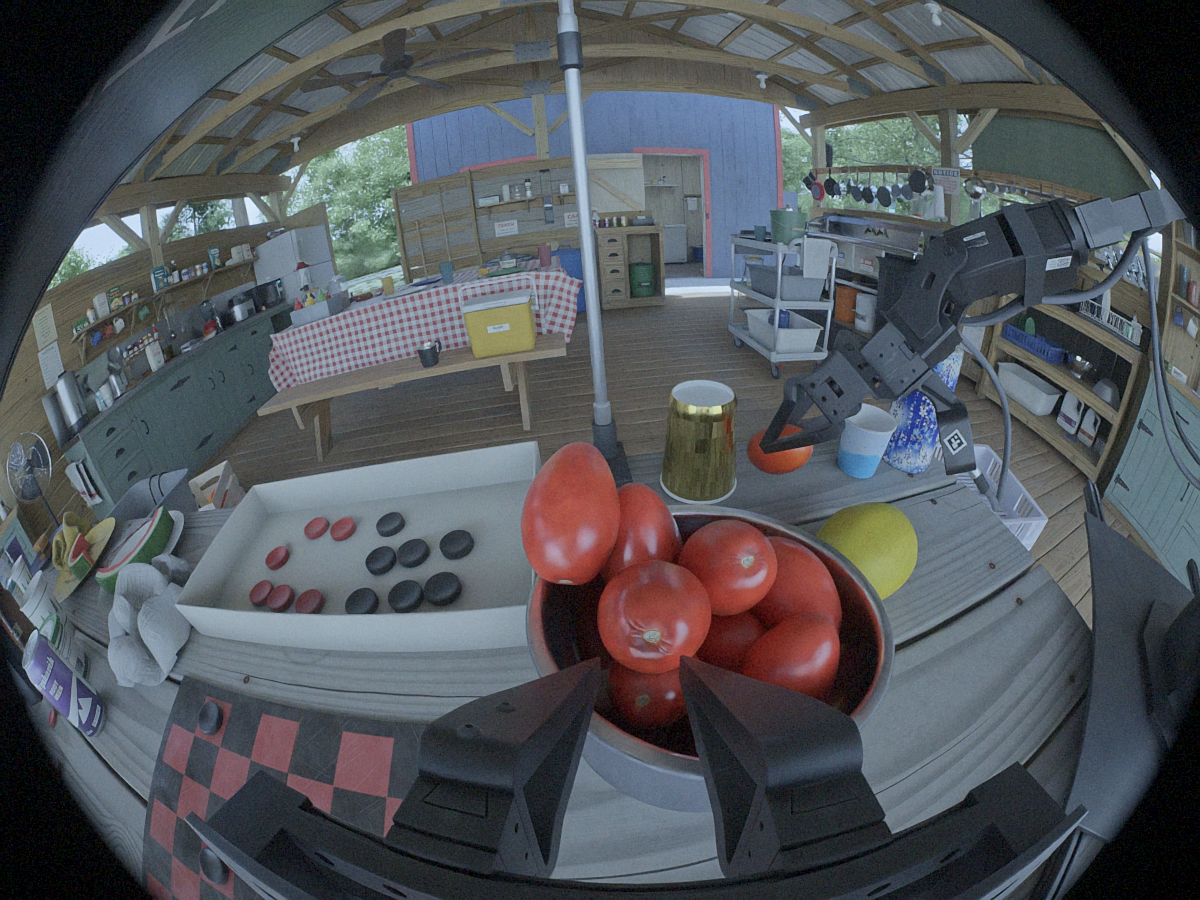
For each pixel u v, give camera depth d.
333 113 2.141
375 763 0.169
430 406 2.456
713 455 0.339
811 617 0.148
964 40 0.850
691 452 0.342
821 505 0.345
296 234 2.965
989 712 0.143
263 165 2.870
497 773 0.052
